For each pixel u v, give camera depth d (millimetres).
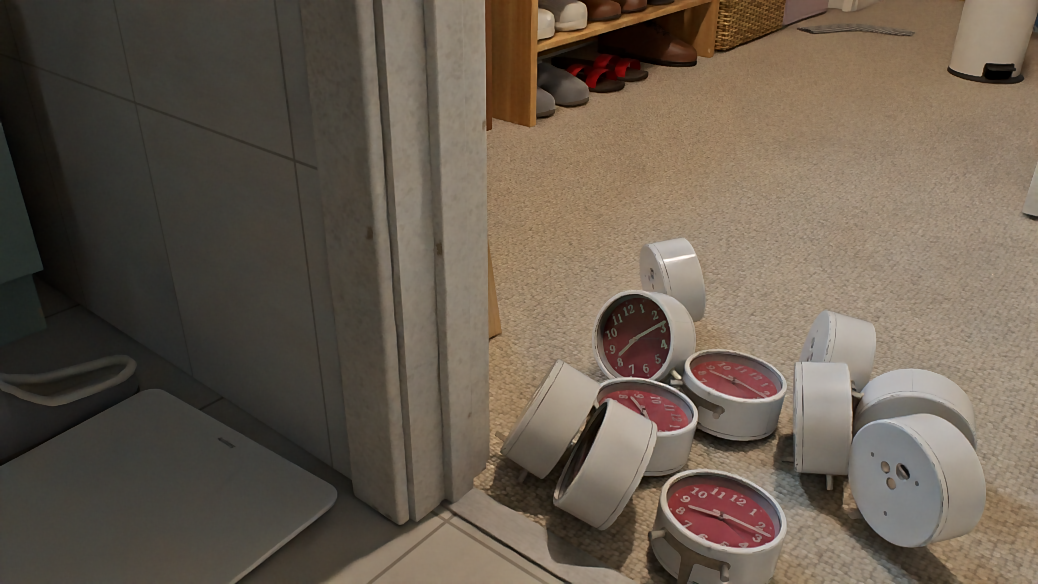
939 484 702
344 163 646
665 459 845
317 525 801
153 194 898
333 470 868
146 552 738
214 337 932
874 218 1430
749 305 1170
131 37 807
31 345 1066
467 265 723
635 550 777
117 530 760
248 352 894
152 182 890
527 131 1808
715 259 1292
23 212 986
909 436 727
